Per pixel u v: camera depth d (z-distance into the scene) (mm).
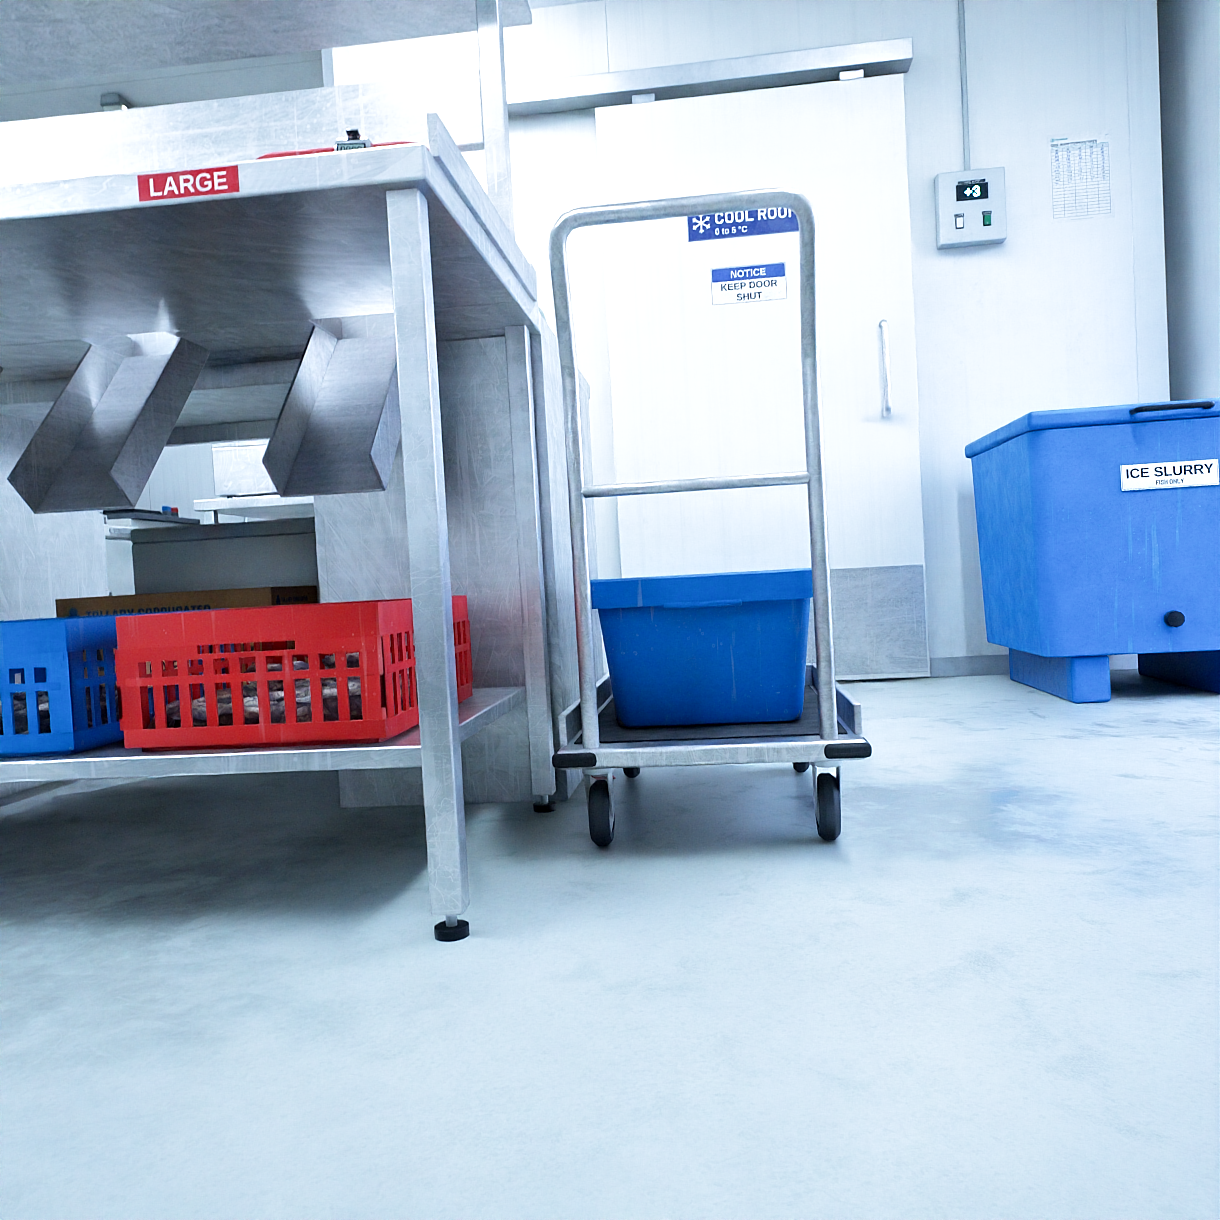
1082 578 2648
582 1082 807
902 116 3346
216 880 1451
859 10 3434
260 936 1199
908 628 3402
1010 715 2553
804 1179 664
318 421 1611
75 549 2489
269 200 1133
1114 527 2630
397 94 1793
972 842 1428
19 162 1878
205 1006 1002
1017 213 3400
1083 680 2683
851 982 971
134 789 2208
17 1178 720
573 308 3581
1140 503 2619
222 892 1389
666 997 960
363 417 1603
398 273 1123
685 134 3429
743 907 1204
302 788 2108
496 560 1821
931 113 3420
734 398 3442
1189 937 1040
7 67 2006
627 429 3487
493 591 1824
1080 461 2628
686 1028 892
